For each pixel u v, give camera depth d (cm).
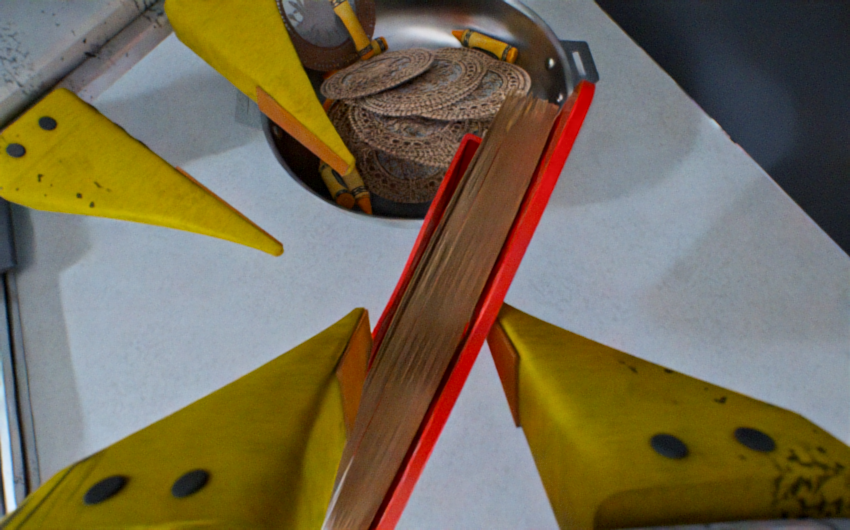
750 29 33.5
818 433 5.4
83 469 5.8
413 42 44.6
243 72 14.5
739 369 31.8
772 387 31.2
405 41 44.6
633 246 35.9
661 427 5.7
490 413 31.5
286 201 39.4
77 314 36.2
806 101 32.1
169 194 13.3
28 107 12.6
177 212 13.4
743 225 36.1
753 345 32.4
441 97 32.7
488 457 30.4
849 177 31.8
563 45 36.4
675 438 5.4
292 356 9.3
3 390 32.1
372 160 37.6
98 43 13.2
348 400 9.1
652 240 36.0
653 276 34.8
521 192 12.3
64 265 38.1
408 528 29.0
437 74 36.0
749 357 32.0
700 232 36.1
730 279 34.4
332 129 15.6
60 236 39.3
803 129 33.2
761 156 37.5
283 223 38.5
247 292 36.2
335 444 8.0
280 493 5.3
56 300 36.8
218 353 34.3
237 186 40.3
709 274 34.6
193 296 36.3
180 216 13.4
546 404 6.8
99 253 38.4
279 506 5.2
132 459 5.9
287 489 5.5
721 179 37.9
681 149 39.3
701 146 39.3
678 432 5.6
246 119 34.9
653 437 5.4
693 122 40.3
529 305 34.5
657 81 42.4
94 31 12.7
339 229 38.0
